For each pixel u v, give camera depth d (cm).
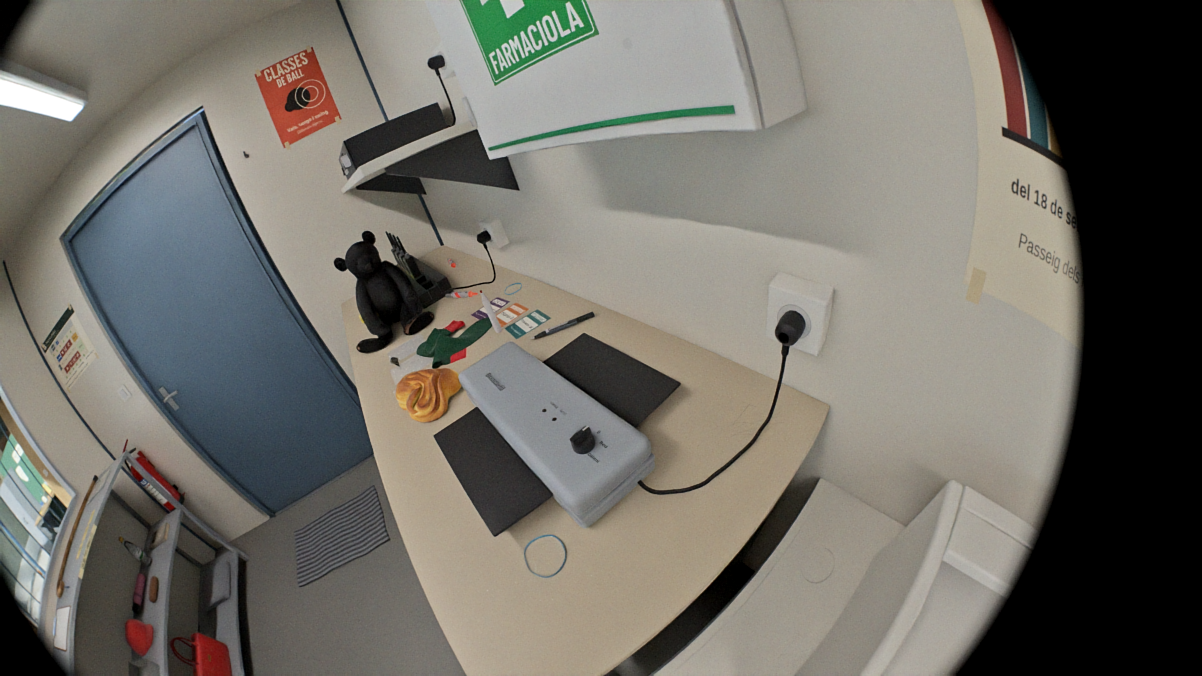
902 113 13.8
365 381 89.5
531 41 29.7
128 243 95.5
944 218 13.9
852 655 9.6
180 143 98.5
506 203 94.4
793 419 38.2
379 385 85.4
